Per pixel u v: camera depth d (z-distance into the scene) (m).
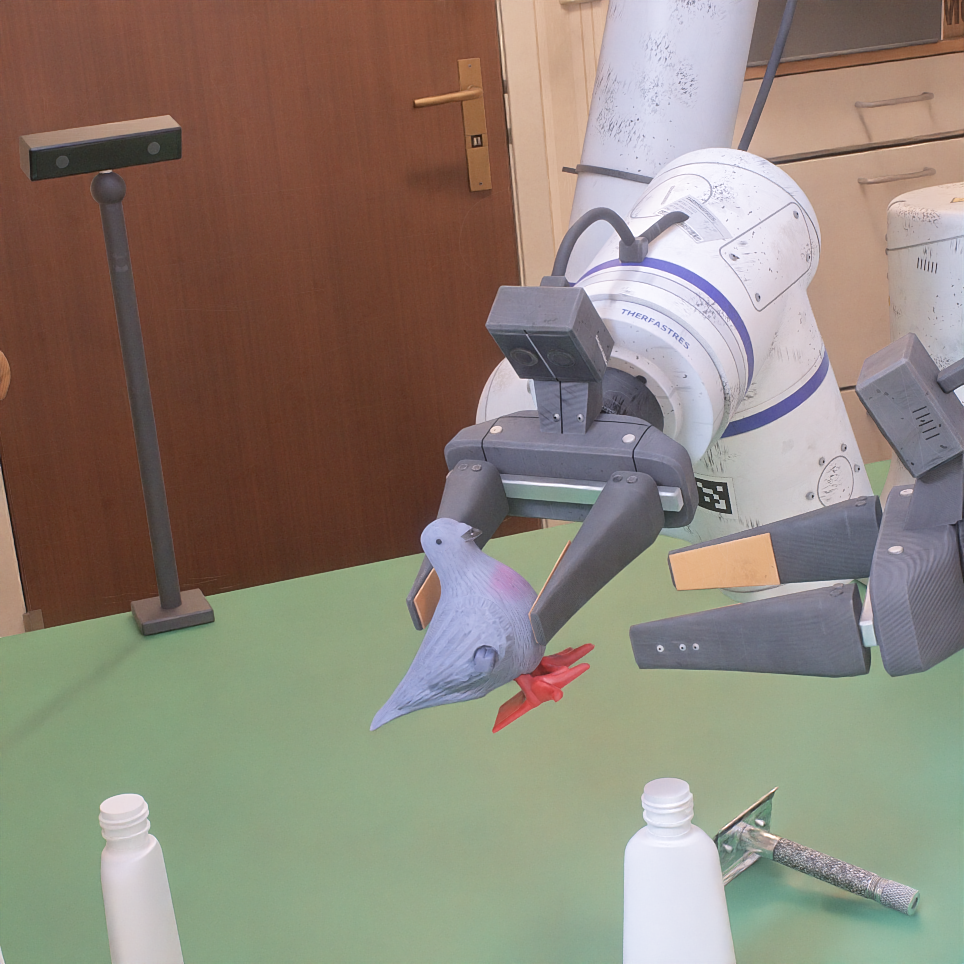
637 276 0.885
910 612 0.676
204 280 3.160
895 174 3.211
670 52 1.066
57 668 1.492
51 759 1.324
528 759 1.250
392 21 3.160
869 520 0.771
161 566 1.556
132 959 0.927
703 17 1.065
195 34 3.058
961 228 1.352
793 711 1.283
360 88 3.170
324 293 3.235
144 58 3.040
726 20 1.071
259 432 3.256
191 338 3.176
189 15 3.047
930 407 0.688
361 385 3.297
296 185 3.173
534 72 3.252
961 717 1.249
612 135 1.079
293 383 3.255
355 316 3.263
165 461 3.212
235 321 3.194
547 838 1.141
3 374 2.644
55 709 1.411
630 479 0.810
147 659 1.493
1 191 3.015
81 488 3.175
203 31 3.061
